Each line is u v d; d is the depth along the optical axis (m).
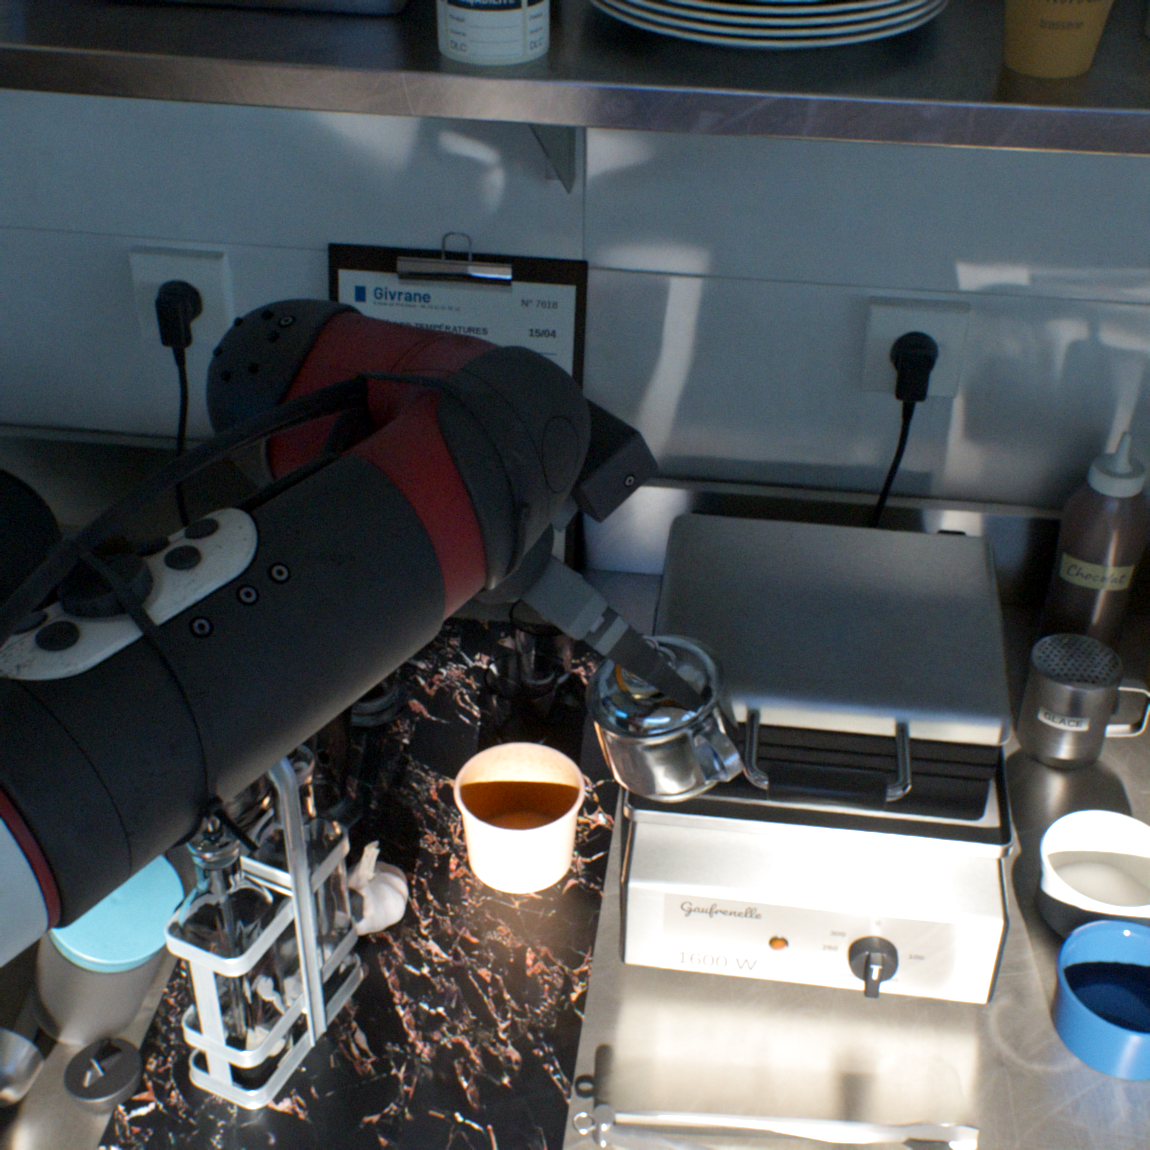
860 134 1.034
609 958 1.205
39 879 0.523
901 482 1.524
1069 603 1.430
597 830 1.306
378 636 0.611
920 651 1.157
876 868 1.136
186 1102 1.102
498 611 1.538
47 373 1.575
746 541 1.263
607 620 0.905
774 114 1.033
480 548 0.652
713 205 1.391
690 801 1.183
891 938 1.121
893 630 1.176
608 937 1.221
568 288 1.441
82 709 0.533
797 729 1.140
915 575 1.230
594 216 1.411
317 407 0.669
